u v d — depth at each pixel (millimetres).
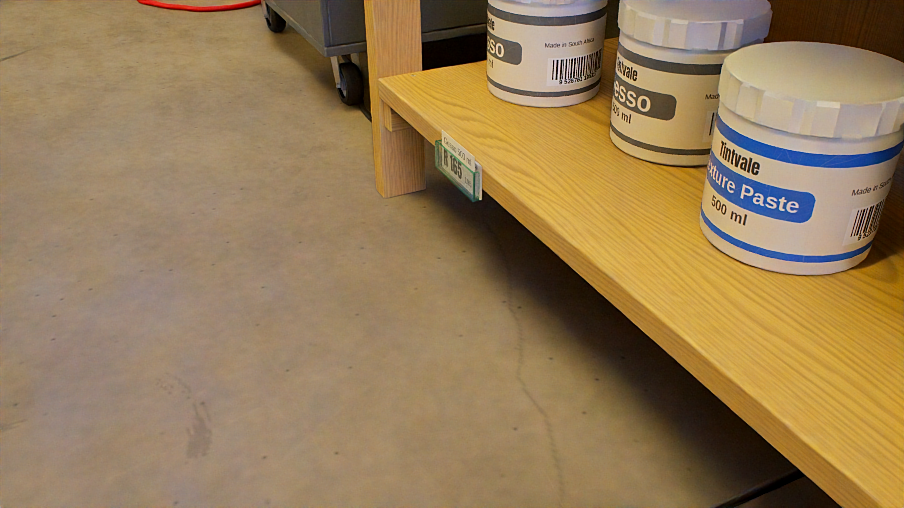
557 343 595
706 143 554
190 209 767
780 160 421
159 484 485
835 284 444
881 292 437
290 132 916
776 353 395
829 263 445
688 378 562
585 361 577
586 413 533
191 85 1041
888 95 404
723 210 459
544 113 648
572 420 528
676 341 412
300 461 499
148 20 1279
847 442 345
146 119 949
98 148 882
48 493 481
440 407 539
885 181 430
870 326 412
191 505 472
